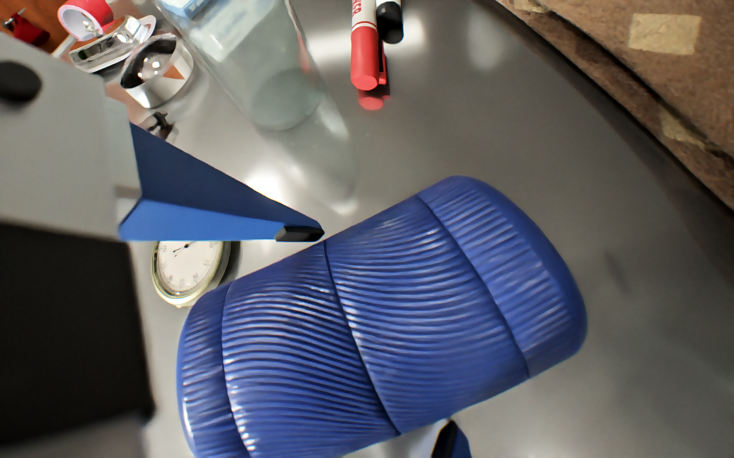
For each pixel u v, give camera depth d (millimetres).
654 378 59
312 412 65
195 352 83
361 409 62
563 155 107
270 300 86
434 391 60
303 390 67
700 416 53
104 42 414
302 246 137
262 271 101
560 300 56
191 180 73
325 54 222
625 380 61
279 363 72
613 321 70
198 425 71
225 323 86
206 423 71
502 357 57
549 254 61
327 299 78
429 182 128
